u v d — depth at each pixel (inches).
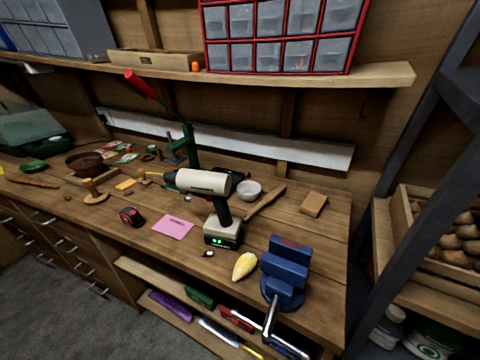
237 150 38.58
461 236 24.27
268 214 29.76
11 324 54.85
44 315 55.54
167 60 27.89
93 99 50.88
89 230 36.06
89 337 50.85
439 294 20.30
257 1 20.96
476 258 22.85
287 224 28.21
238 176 36.92
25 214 46.06
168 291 36.65
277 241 19.91
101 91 49.28
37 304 57.80
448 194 13.90
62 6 31.77
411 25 23.22
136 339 49.61
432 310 19.29
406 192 26.21
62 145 47.60
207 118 39.94
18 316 56.06
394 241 24.47
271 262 18.18
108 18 38.45
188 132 34.48
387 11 23.38
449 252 21.79
